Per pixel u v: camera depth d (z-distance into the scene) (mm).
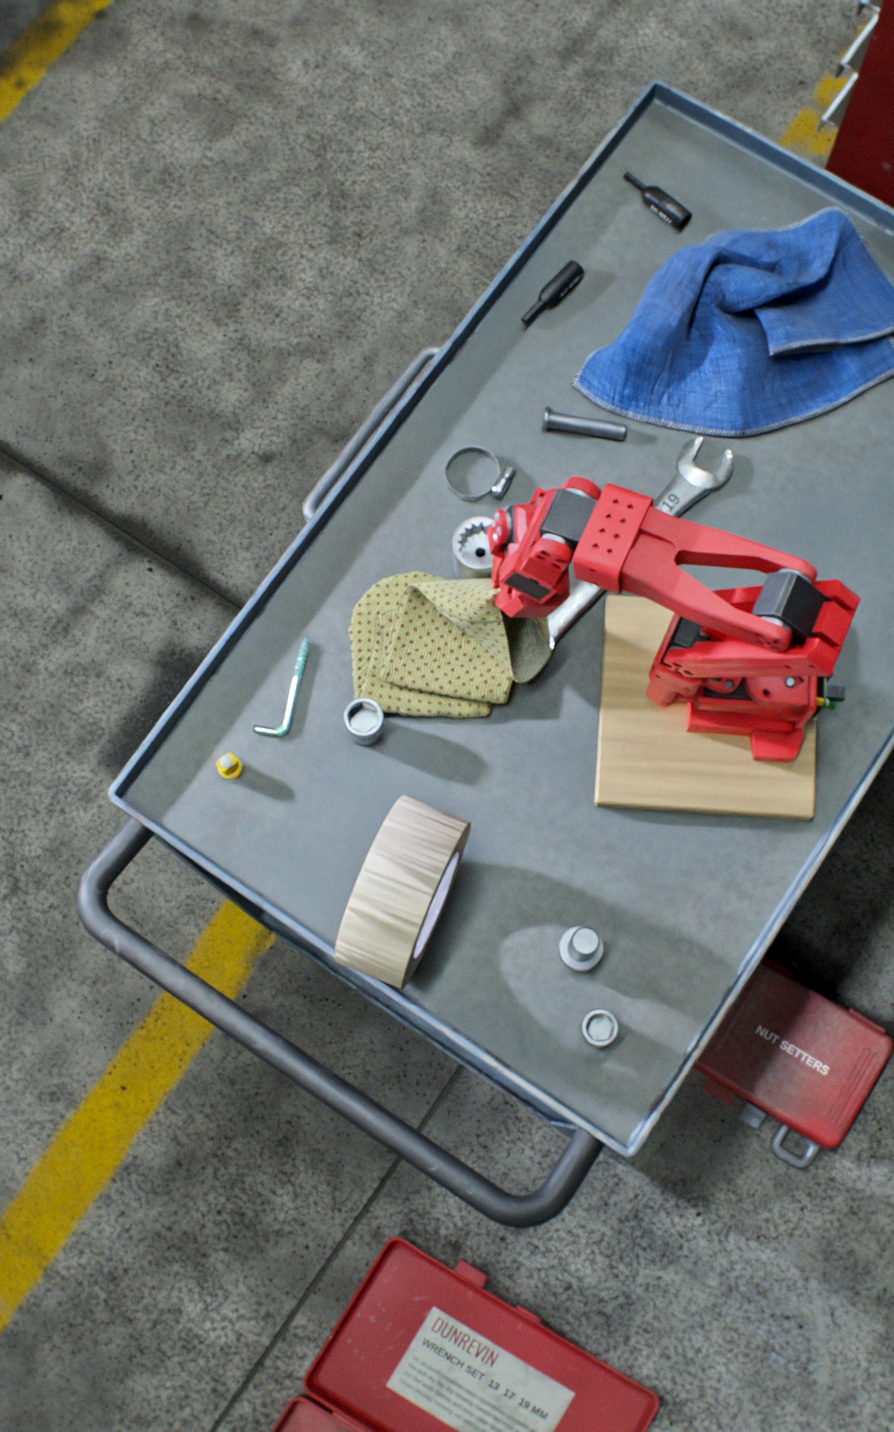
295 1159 1841
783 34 2246
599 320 1179
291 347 2118
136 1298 1800
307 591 1126
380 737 1090
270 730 1093
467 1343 1777
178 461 2076
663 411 1154
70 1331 1791
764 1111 1809
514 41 2246
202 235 2166
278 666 1111
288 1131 1850
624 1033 1042
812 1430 1752
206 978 1898
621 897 1065
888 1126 1841
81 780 1964
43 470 2076
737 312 1162
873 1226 1811
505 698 1085
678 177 1212
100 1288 1804
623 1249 1809
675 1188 1827
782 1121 1803
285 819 1082
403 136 2205
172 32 2261
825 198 1206
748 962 1046
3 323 2136
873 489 1141
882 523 1134
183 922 1916
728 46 2240
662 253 1194
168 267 2154
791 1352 1775
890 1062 1861
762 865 1070
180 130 2214
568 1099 1031
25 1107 1860
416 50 2244
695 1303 1792
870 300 1172
